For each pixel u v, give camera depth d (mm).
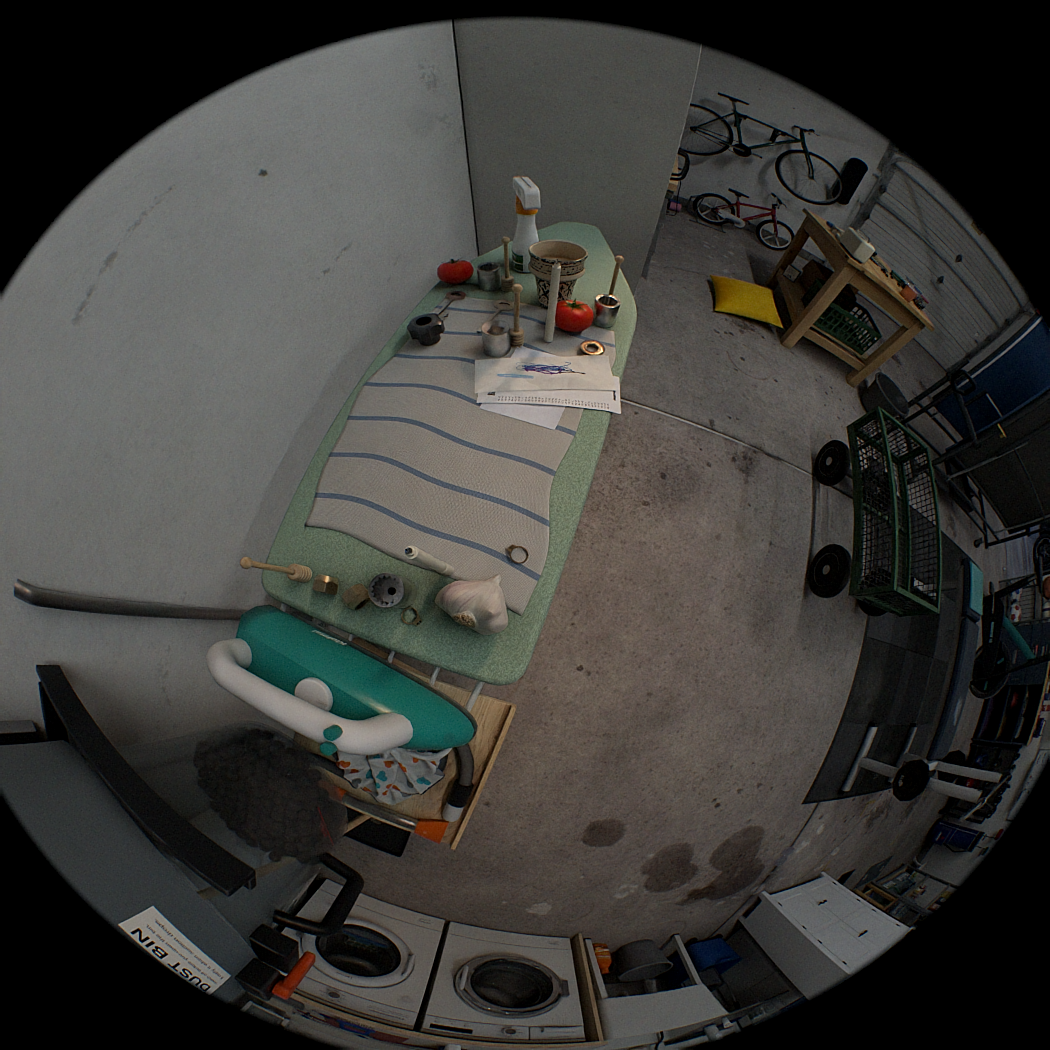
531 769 1094
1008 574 1115
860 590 872
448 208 505
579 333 436
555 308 365
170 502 300
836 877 739
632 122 226
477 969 526
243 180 125
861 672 1104
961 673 638
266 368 372
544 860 991
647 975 525
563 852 1000
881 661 1105
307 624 356
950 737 562
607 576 1241
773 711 1105
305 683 282
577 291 460
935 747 580
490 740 725
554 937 830
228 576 441
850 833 855
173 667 338
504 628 322
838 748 1024
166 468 279
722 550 1253
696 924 802
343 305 446
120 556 237
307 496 390
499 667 347
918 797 801
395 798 652
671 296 1571
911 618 1139
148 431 234
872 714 1045
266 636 303
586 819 1038
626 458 1336
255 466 435
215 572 410
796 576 1223
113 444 193
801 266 1821
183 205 91
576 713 1139
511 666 347
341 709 284
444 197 465
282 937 88
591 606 1220
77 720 103
